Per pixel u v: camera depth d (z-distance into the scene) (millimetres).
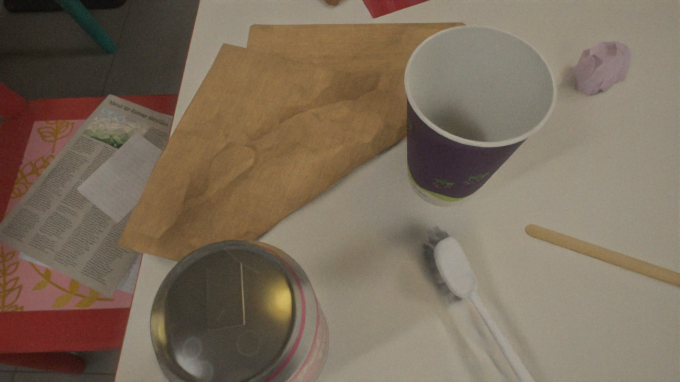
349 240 300
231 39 378
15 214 650
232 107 345
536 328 273
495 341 252
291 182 295
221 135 335
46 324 586
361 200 312
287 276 167
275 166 302
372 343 272
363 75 348
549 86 225
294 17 387
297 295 168
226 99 349
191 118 343
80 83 1297
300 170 297
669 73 352
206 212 294
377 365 266
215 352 159
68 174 675
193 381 155
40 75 1313
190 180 318
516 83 252
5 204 661
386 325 276
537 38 370
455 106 294
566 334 271
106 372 962
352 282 288
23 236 635
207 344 160
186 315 164
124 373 268
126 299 594
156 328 162
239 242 173
